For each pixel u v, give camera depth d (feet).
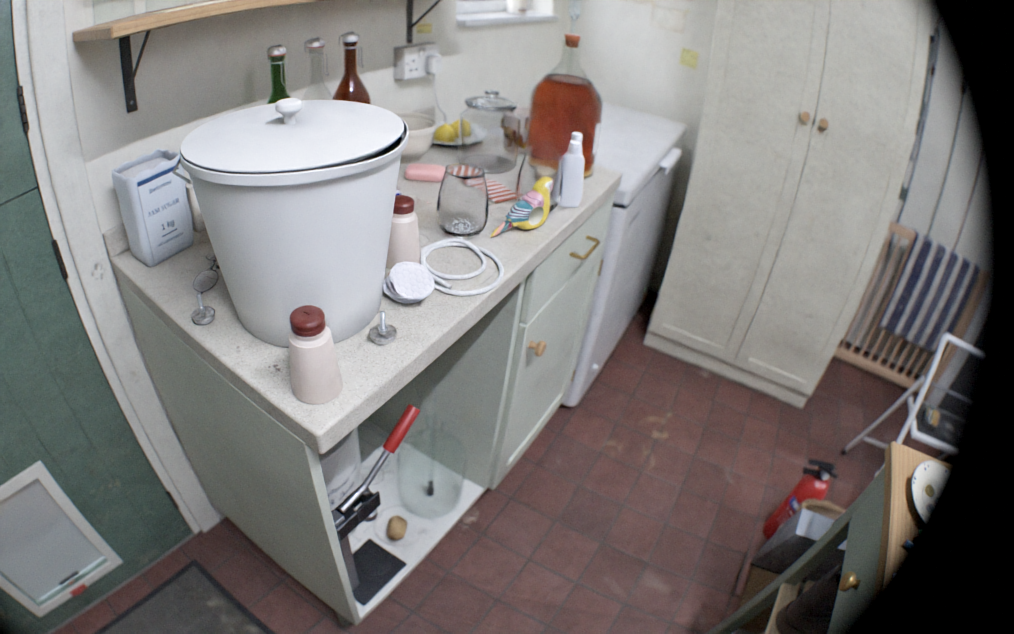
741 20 4.221
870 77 3.458
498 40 5.498
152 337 2.731
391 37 4.146
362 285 2.109
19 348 2.336
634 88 6.695
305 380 1.837
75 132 2.274
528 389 4.016
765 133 4.569
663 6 5.875
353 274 2.029
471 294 2.508
